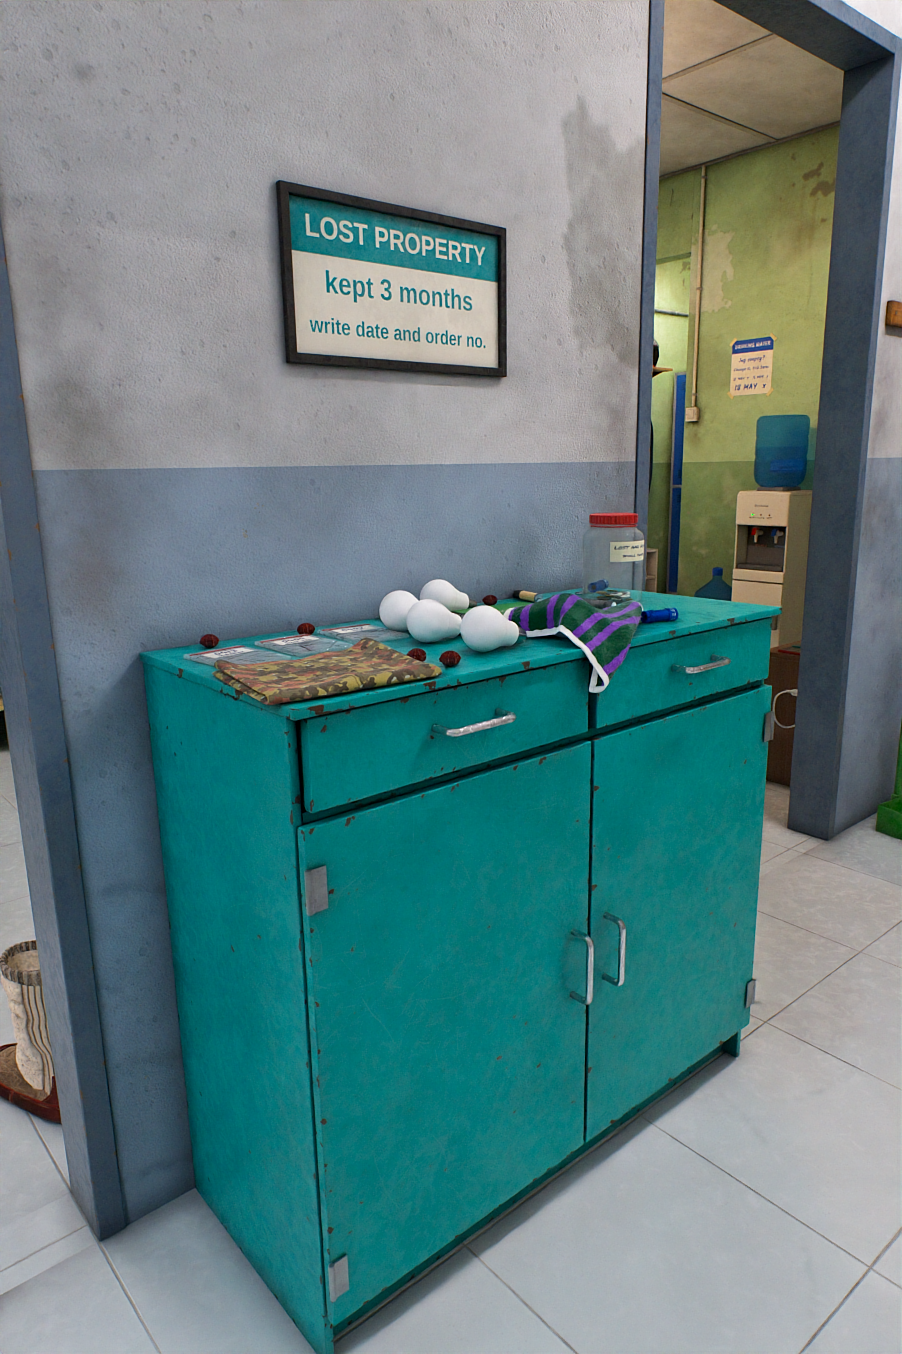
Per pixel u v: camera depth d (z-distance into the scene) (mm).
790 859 2520
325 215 1265
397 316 1370
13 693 1161
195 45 1117
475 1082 1181
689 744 1375
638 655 1257
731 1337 1147
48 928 1226
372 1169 1084
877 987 1902
